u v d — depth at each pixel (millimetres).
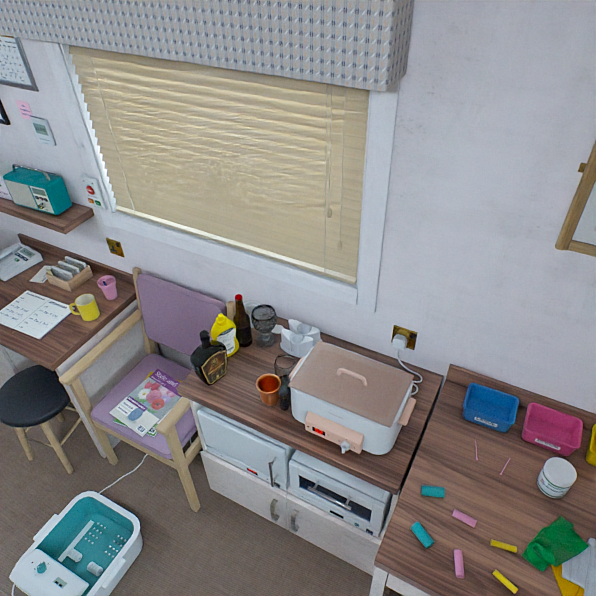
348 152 1431
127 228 2135
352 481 1700
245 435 1793
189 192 1863
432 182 1344
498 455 1523
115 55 1632
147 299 2206
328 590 2030
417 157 1321
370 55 1087
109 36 1400
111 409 2172
